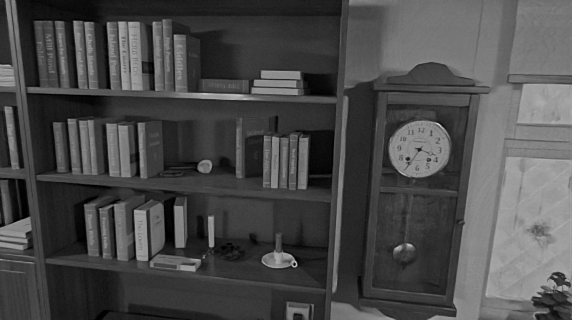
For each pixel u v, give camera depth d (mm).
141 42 1108
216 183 1146
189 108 1374
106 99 1420
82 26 1110
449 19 1203
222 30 1300
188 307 1542
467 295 1371
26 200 1567
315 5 1078
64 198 1314
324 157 1330
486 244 1324
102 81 1159
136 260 1246
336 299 1458
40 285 1262
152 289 1553
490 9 1179
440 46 1223
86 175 1197
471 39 1205
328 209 1365
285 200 1384
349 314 1461
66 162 1231
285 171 1106
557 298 1310
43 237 1230
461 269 1356
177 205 1321
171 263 1189
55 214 1276
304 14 1216
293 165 1087
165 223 1483
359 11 1242
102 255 1275
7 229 1320
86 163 1204
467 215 1315
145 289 1559
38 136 1185
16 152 1245
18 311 1297
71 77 1168
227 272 1184
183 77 1098
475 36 1201
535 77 1135
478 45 1205
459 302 1381
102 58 1153
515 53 1138
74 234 1375
